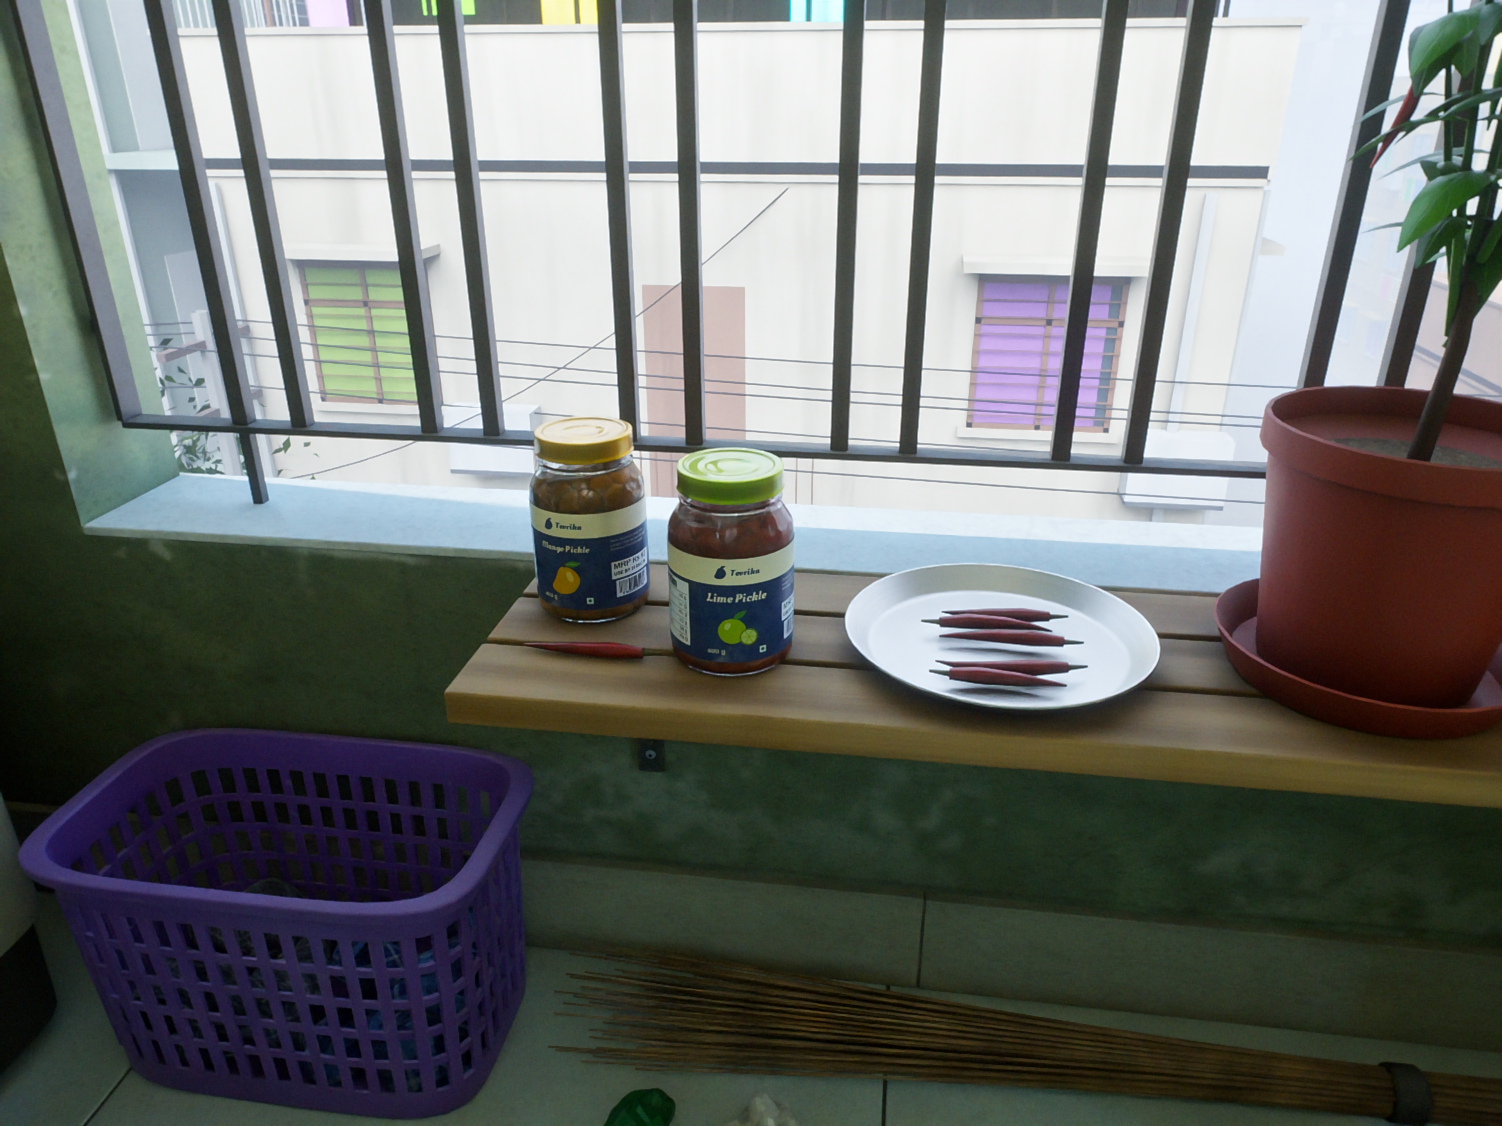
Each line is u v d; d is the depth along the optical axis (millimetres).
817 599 727
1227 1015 877
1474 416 619
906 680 595
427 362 821
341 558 832
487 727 879
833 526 849
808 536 830
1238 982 861
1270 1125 794
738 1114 803
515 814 789
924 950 895
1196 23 655
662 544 816
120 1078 834
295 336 836
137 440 912
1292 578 589
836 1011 850
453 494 918
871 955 906
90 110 839
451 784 876
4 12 755
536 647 658
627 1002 873
